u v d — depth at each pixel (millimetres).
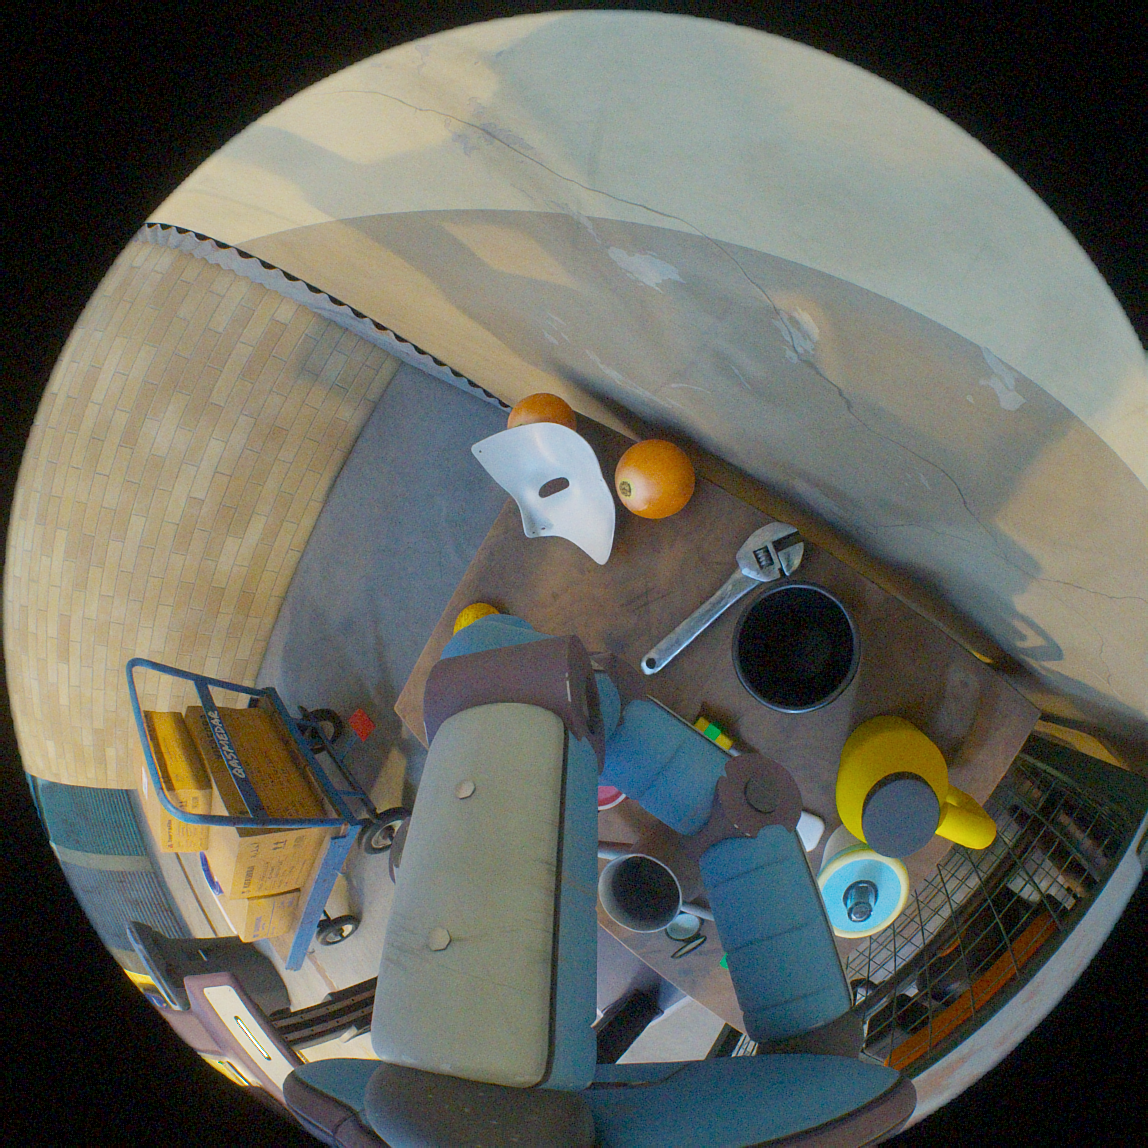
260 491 1832
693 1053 1159
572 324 380
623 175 143
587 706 61
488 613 620
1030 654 358
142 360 1055
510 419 573
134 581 1481
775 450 397
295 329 1539
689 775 87
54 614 1100
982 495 208
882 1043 478
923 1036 398
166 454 1373
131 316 878
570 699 56
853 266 127
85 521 1140
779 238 137
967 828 268
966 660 408
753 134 89
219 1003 275
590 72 81
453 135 144
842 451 300
